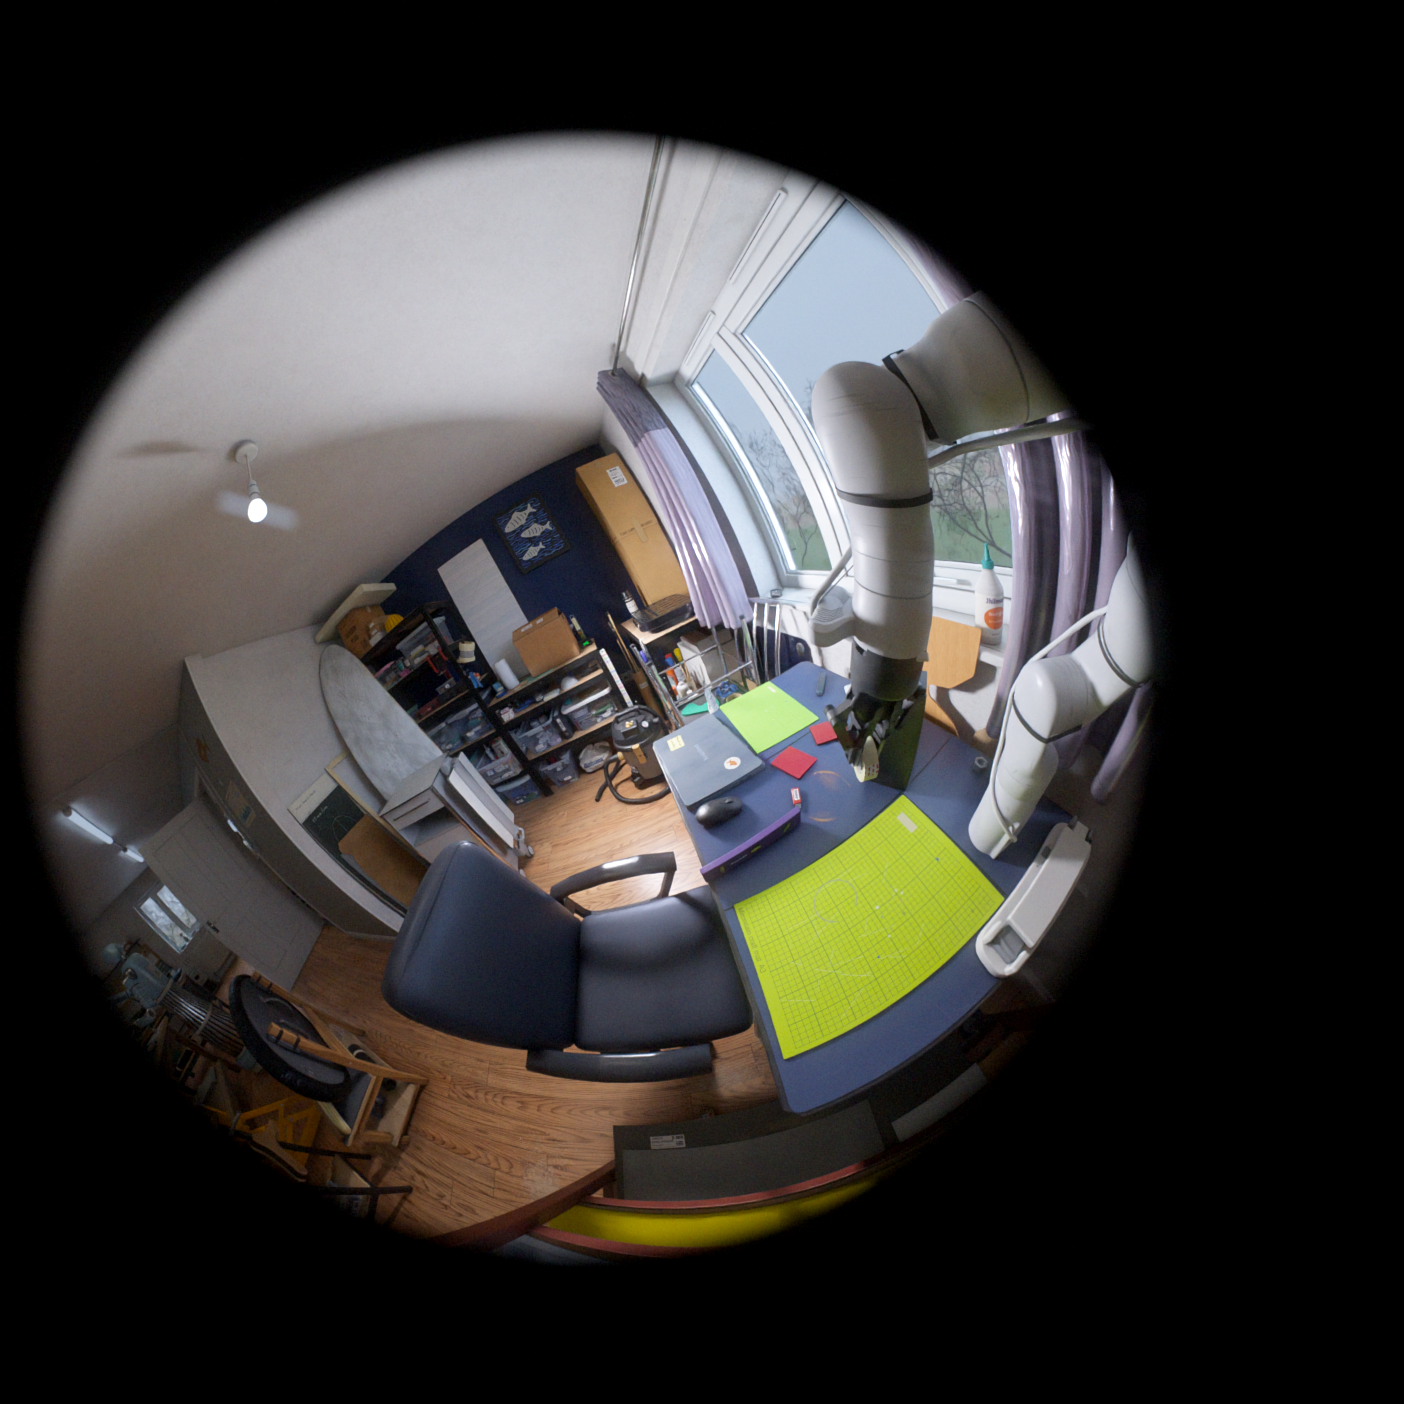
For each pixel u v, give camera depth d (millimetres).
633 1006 400
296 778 1237
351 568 1556
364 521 1190
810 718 649
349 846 1325
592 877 673
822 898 292
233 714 892
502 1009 318
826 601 190
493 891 531
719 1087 253
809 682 770
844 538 627
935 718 374
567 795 2228
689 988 392
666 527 1788
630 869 645
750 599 1142
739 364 440
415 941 330
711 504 1104
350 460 688
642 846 1448
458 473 1363
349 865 1254
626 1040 323
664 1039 299
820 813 428
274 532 668
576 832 1802
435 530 1965
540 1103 321
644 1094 309
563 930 616
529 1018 336
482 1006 298
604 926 650
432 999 252
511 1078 436
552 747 2218
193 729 702
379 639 1856
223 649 862
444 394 656
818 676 763
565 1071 221
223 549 450
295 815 1091
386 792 1731
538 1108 299
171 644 405
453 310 264
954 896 113
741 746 705
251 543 583
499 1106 301
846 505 108
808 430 468
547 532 2063
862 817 353
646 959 507
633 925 617
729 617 1190
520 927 513
